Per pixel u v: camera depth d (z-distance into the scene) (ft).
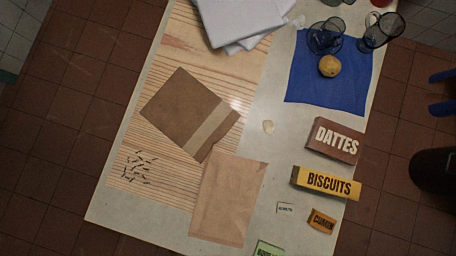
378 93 5.151
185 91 2.613
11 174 4.936
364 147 5.007
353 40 2.702
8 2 4.535
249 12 2.514
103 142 5.018
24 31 5.014
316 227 2.362
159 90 2.619
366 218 4.831
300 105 2.614
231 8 2.520
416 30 4.970
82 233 4.793
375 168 4.954
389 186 4.909
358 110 2.603
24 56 5.191
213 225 2.378
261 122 2.591
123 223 2.461
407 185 4.912
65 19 5.359
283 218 2.467
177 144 2.543
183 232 2.450
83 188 4.902
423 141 5.024
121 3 5.407
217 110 2.587
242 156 2.546
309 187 2.266
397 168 4.954
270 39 2.706
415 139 5.029
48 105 5.116
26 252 4.749
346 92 2.630
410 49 5.275
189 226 2.457
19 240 4.777
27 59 5.243
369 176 4.934
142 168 2.527
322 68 2.532
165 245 2.434
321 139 2.437
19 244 4.767
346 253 4.748
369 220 4.826
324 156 2.546
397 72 5.210
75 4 5.404
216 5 2.524
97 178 4.927
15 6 4.681
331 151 2.422
